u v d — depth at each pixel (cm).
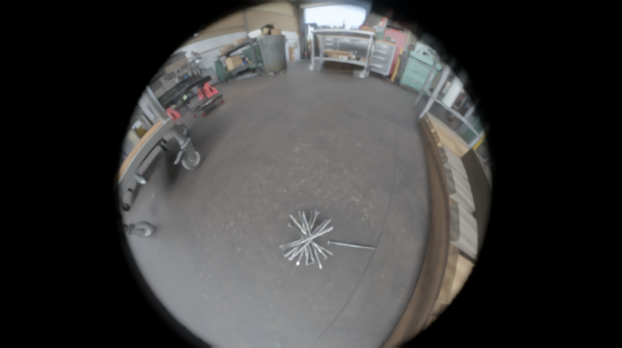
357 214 33.4
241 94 107.5
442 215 23.7
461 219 15.4
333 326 17.2
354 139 50.5
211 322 14.7
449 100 40.7
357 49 143.1
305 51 343.4
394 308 17.0
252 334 15.1
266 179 41.1
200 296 19.2
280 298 22.3
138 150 17.0
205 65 227.8
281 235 31.5
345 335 15.0
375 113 66.2
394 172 40.6
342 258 27.5
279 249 29.5
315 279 25.0
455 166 25.3
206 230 31.7
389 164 42.7
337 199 36.3
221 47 216.0
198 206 36.3
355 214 33.5
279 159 45.6
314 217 31.5
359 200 35.7
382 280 22.7
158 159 61.8
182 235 29.8
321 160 44.4
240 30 201.0
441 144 34.6
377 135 52.6
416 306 13.3
